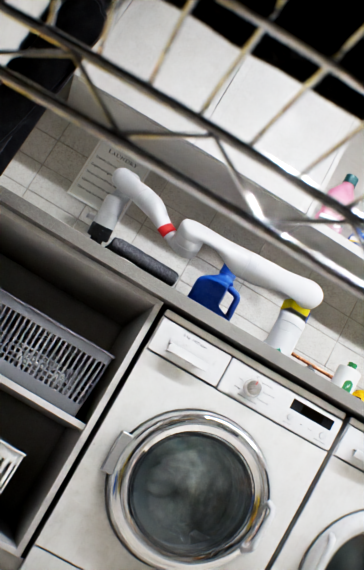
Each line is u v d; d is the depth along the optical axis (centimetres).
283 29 26.3
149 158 35.4
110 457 220.9
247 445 227.4
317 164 34.5
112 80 273.8
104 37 33.6
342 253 294.5
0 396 277.6
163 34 280.3
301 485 233.6
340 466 236.9
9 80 34.7
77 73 271.6
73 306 287.6
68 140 298.0
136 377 228.8
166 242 299.7
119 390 230.5
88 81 35.5
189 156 286.6
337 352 306.8
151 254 297.9
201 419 226.0
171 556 218.5
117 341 279.6
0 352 226.5
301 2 25.5
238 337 233.8
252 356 240.2
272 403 235.2
